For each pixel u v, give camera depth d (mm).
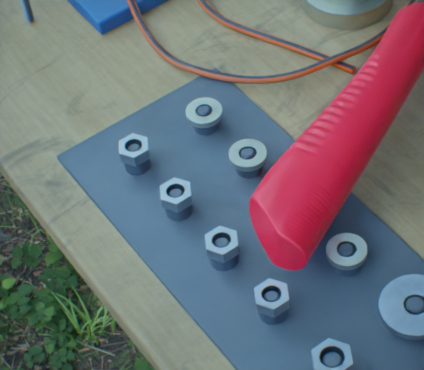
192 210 615
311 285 574
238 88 677
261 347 552
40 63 716
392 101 612
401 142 640
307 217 552
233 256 578
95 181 637
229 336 558
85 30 733
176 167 638
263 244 569
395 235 590
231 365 551
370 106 603
